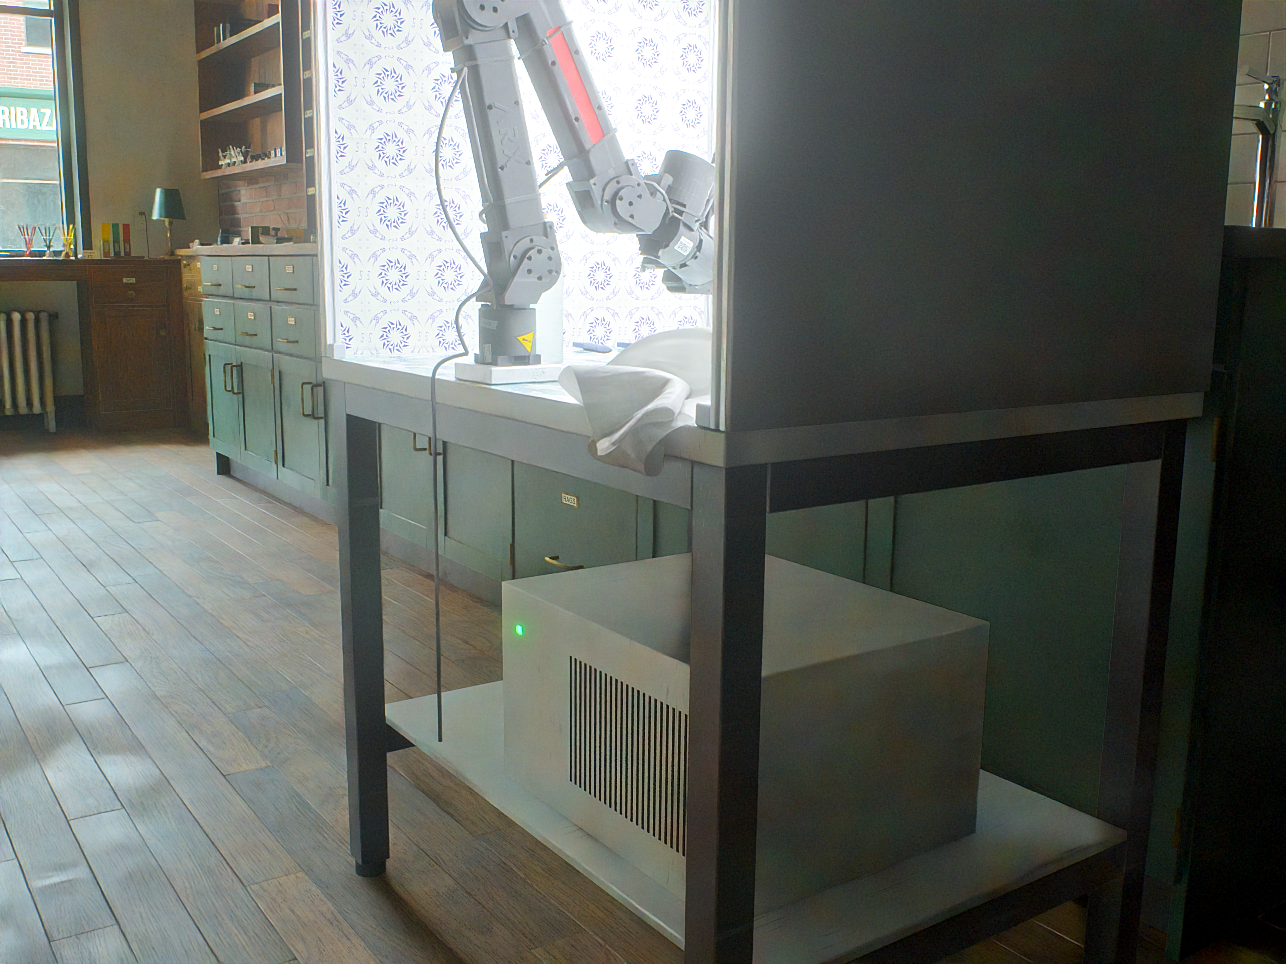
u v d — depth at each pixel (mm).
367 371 1484
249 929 1568
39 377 6143
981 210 1040
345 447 1594
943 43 984
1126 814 1358
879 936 1139
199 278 5760
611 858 1285
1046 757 1637
